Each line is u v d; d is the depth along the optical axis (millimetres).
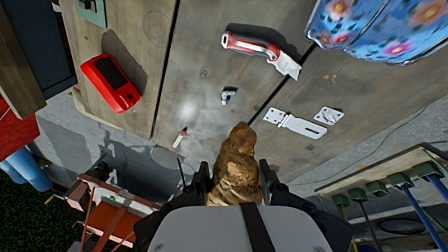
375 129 358
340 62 291
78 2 310
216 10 285
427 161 1225
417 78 279
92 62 352
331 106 348
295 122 393
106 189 2188
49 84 537
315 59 298
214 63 348
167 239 92
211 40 320
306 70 314
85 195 2529
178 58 361
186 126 498
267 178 145
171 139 559
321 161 458
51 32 471
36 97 502
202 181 151
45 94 535
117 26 346
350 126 367
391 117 333
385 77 290
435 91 285
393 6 131
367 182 1522
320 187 1783
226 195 162
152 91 440
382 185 1457
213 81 377
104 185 2203
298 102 360
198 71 369
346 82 310
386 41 151
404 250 1840
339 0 145
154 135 568
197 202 128
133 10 318
